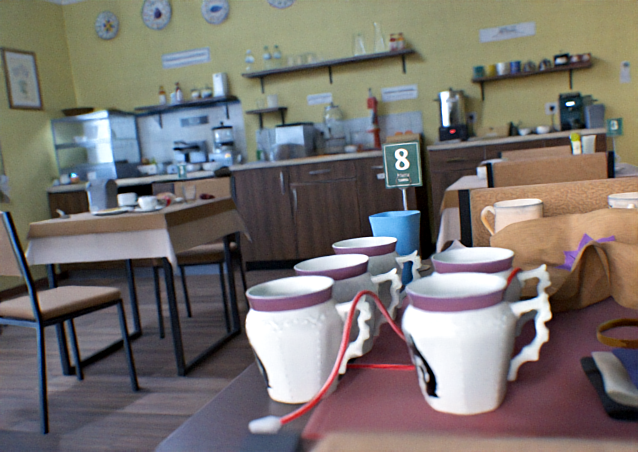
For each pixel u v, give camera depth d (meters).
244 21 5.591
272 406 0.506
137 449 2.159
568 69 4.723
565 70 4.782
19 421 2.525
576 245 0.805
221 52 5.703
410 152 0.960
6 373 3.183
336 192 4.915
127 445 2.199
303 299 0.489
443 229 2.358
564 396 0.466
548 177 2.096
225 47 5.683
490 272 0.544
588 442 0.199
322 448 0.218
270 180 5.070
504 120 5.047
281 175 4.987
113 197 3.215
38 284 5.613
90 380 2.937
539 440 0.204
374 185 4.813
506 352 0.447
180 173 3.078
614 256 0.679
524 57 4.930
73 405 2.639
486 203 1.135
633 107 4.750
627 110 4.766
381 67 5.282
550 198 1.100
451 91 4.872
